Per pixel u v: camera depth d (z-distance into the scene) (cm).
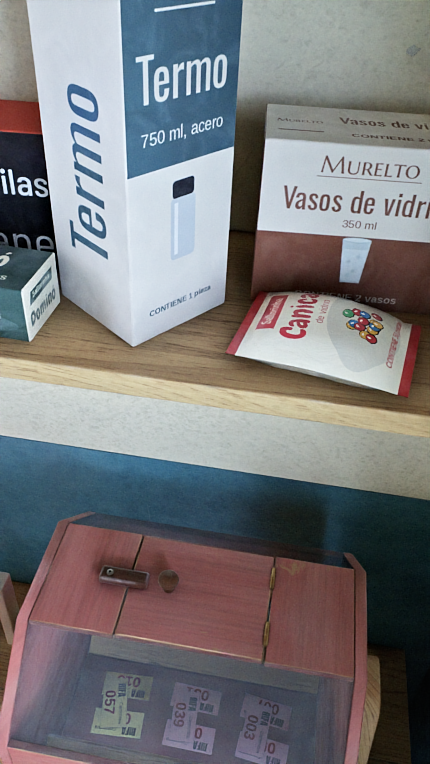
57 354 48.8
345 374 46.2
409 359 48.3
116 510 95.5
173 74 40.0
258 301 53.4
